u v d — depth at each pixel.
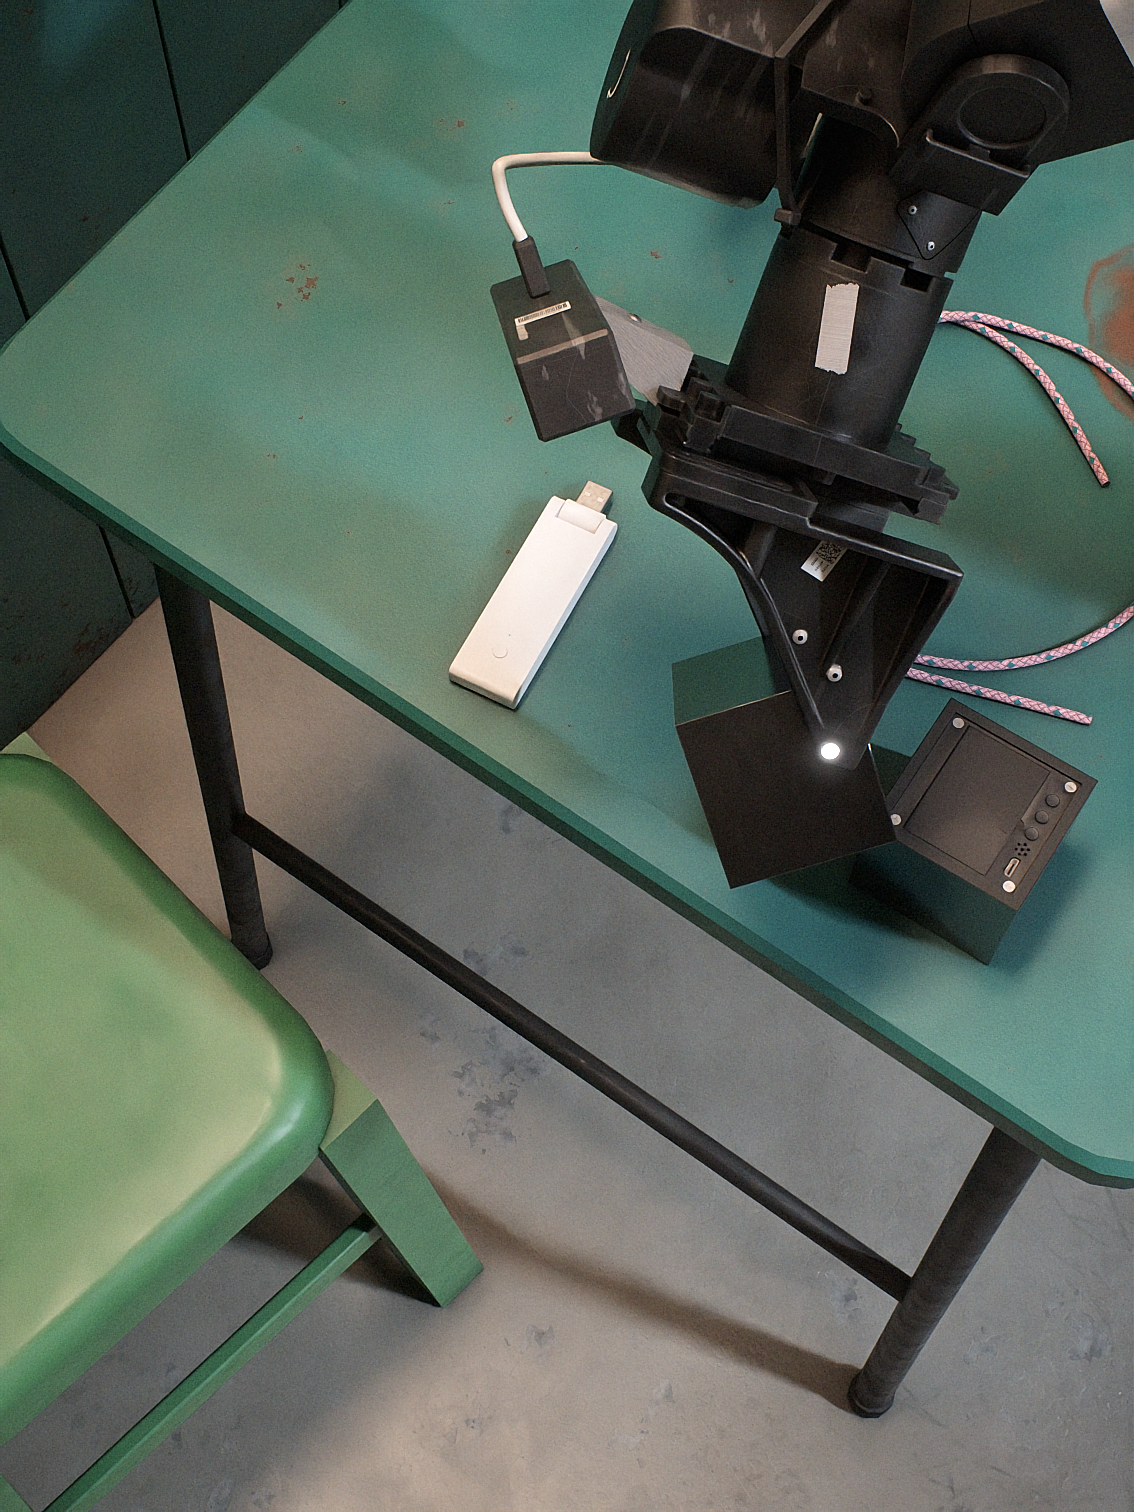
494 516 0.928
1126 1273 1.516
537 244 0.987
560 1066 1.573
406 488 0.933
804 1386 1.482
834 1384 1.483
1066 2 0.571
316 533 0.924
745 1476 1.457
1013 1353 1.492
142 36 1.293
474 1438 1.466
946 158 0.613
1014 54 0.589
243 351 0.962
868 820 0.732
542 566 0.905
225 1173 1.082
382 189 0.999
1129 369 0.962
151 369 0.957
